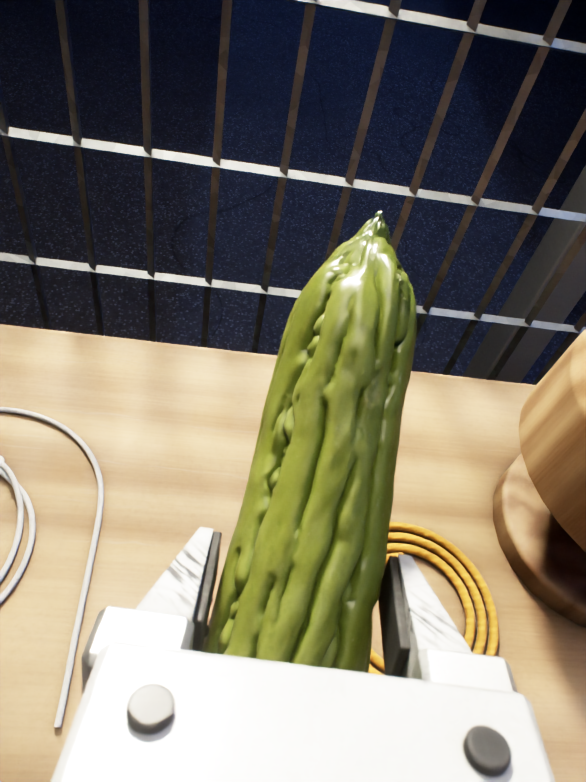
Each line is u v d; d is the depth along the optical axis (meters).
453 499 0.450
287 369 0.141
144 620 0.107
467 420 0.498
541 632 0.400
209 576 0.128
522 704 0.089
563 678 0.385
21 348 0.470
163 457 0.433
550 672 0.385
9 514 0.391
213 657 0.088
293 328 0.143
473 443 0.485
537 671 0.385
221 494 0.423
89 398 0.453
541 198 0.485
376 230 0.149
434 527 0.434
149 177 0.472
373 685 0.088
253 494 0.138
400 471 0.458
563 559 0.412
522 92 0.420
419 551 0.415
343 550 0.128
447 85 0.418
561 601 0.400
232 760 0.076
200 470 0.431
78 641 0.353
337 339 0.134
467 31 0.388
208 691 0.083
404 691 0.088
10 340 0.473
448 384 0.518
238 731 0.079
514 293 1.167
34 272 0.548
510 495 0.438
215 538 0.138
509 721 0.086
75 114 0.433
